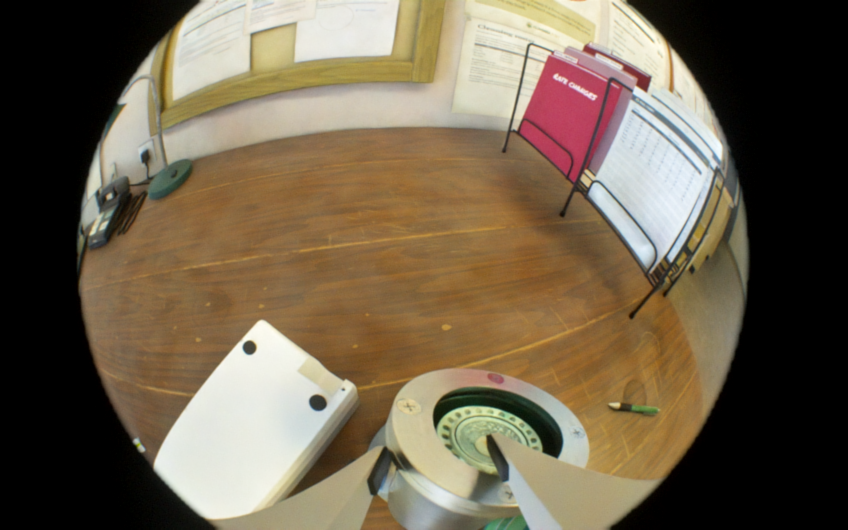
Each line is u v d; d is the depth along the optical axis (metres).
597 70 0.433
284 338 0.236
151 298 0.321
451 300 0.400
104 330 0.229
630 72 0.383
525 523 0.127
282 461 0.159
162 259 0.378
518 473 0.053
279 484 0.145
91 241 0.309
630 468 0.206
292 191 0.531
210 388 0.185
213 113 0.575
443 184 0.589
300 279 0.396
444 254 0.457
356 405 0.234
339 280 0.403
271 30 0.455
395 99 0.739
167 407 0.217
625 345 0.363
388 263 0.433
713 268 1.966
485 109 0.820
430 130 0.780
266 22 0.423
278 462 0.158
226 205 0.490
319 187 0.545
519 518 0.144
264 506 0.125
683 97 0.771
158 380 0.238
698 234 1.434
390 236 0.471
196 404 0.169
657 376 0.316
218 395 0.183
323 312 0.366
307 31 0.493
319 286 0.392
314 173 0.578
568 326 0.385
